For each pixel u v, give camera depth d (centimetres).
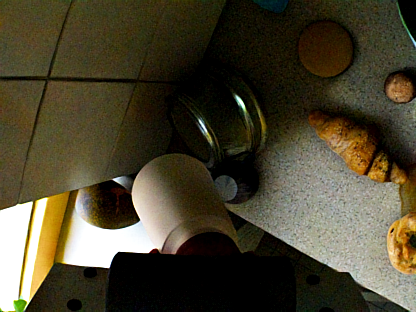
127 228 60.7
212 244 20.6
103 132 48.1
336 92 53.5
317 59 52.9
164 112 59.1
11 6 27.6
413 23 42.2
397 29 48.3
